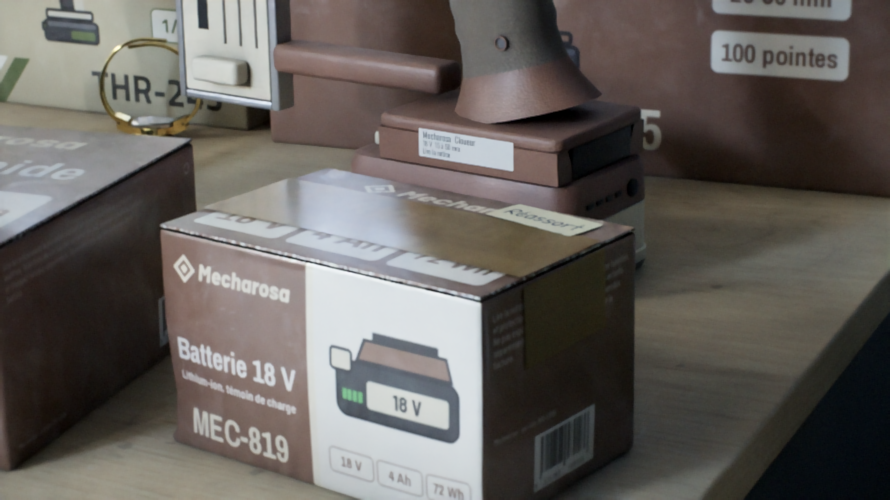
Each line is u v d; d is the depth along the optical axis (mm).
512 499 671
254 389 709
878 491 1002
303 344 688
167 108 1209
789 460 833
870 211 1010
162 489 705
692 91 1054
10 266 708
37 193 759
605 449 714
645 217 1007
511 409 660
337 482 696
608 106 915
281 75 983
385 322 663
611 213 894
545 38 886
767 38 1031
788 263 933
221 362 716
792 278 912
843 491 931
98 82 1227
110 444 744
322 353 684
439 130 892
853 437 937
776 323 856
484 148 880
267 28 977
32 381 727
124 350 792
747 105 1045
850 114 1026
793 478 843
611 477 708
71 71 1234
